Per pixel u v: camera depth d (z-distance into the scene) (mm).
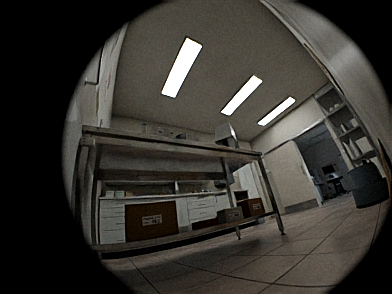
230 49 2454
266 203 4816
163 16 1741
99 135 798
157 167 1396
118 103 2867
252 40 2374
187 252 1616
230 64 2728
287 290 394
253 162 5400
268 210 4716
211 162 1581
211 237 2786
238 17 1991
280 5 531
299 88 3703
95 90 990
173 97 3130
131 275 860
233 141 1642
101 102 1401
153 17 1708
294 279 454
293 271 522
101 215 1864
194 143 1186
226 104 3668
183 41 2137
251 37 2322
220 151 1359
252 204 1400
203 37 2171
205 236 2726
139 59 2214
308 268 506
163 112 3451
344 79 634
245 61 2731
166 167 1441
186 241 2483
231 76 2984
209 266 880
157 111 3374
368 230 642
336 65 552
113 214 1970
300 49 2673
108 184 2449
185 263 1079
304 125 4167
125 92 2691
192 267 932
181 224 2516
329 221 1310
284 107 4214
